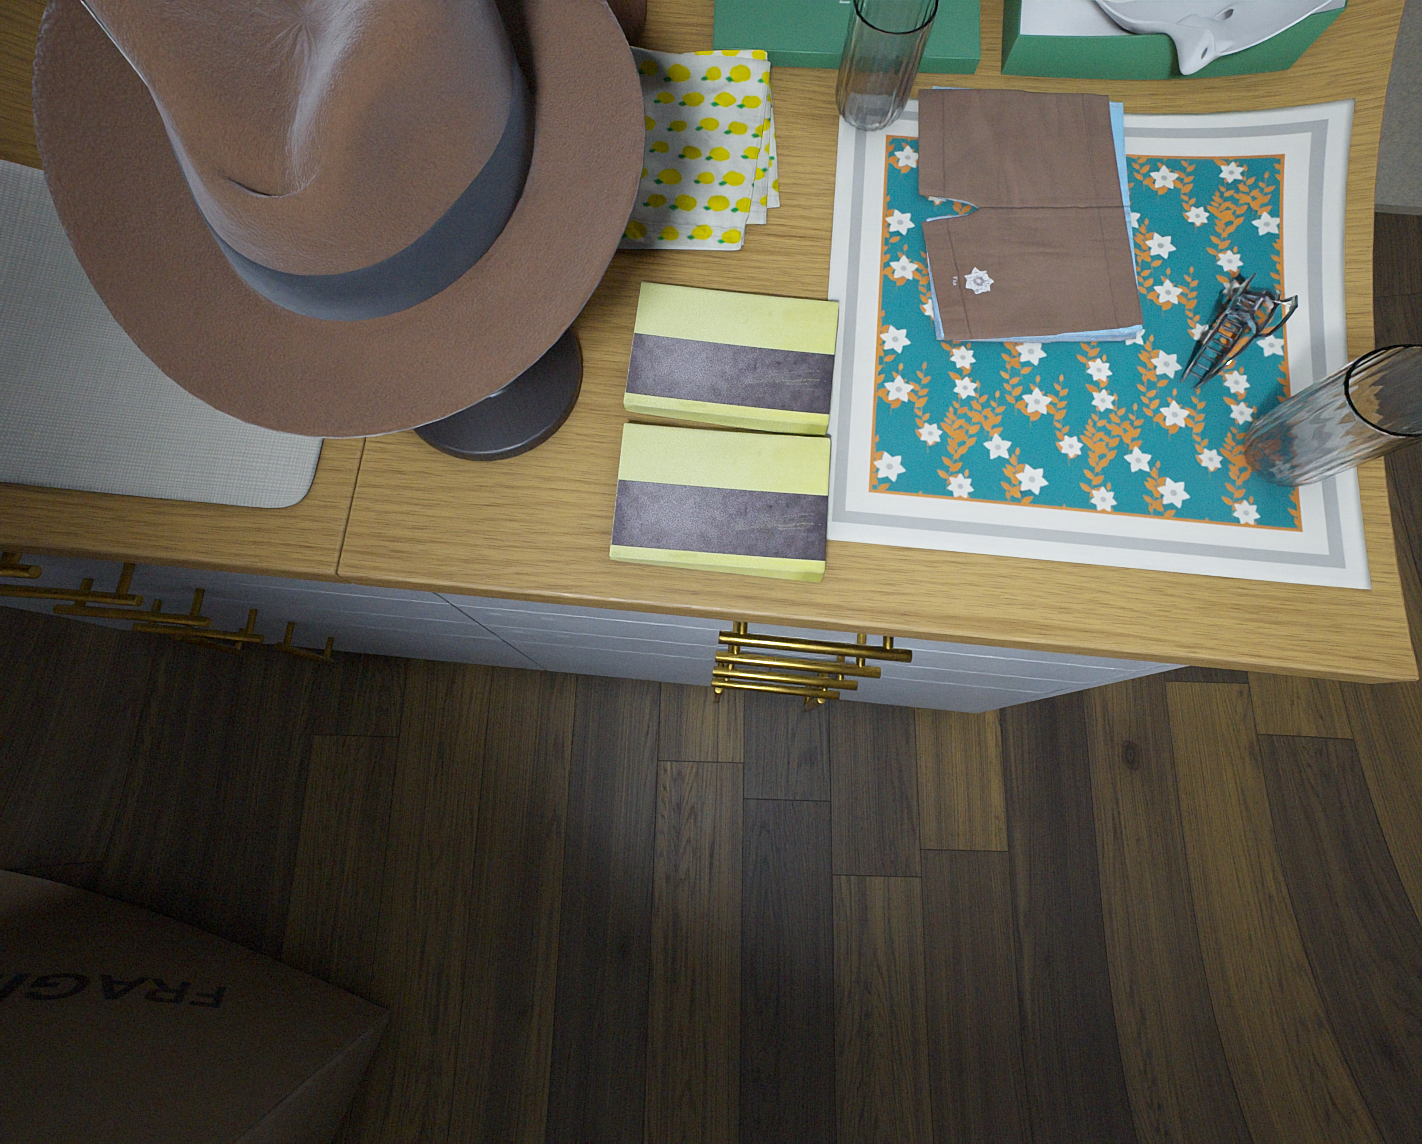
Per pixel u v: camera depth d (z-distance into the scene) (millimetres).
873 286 670
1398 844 1451
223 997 1190
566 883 1411
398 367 386
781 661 800
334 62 319
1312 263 679
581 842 1429
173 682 1490
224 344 387
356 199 333
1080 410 644
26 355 639
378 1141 1312
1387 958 1408
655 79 710
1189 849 1440
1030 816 1450
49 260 660
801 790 1456
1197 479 631
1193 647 598
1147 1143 1330
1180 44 671
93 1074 985
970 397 646
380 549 609
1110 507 624
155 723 1471
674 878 1416
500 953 1381
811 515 600
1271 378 653
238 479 617
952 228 677
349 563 606
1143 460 634
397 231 353
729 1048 1349
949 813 1450
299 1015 1215
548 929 1392
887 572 609
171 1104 963
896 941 1395
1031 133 703
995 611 603
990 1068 1347
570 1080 1334
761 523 599
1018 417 642
